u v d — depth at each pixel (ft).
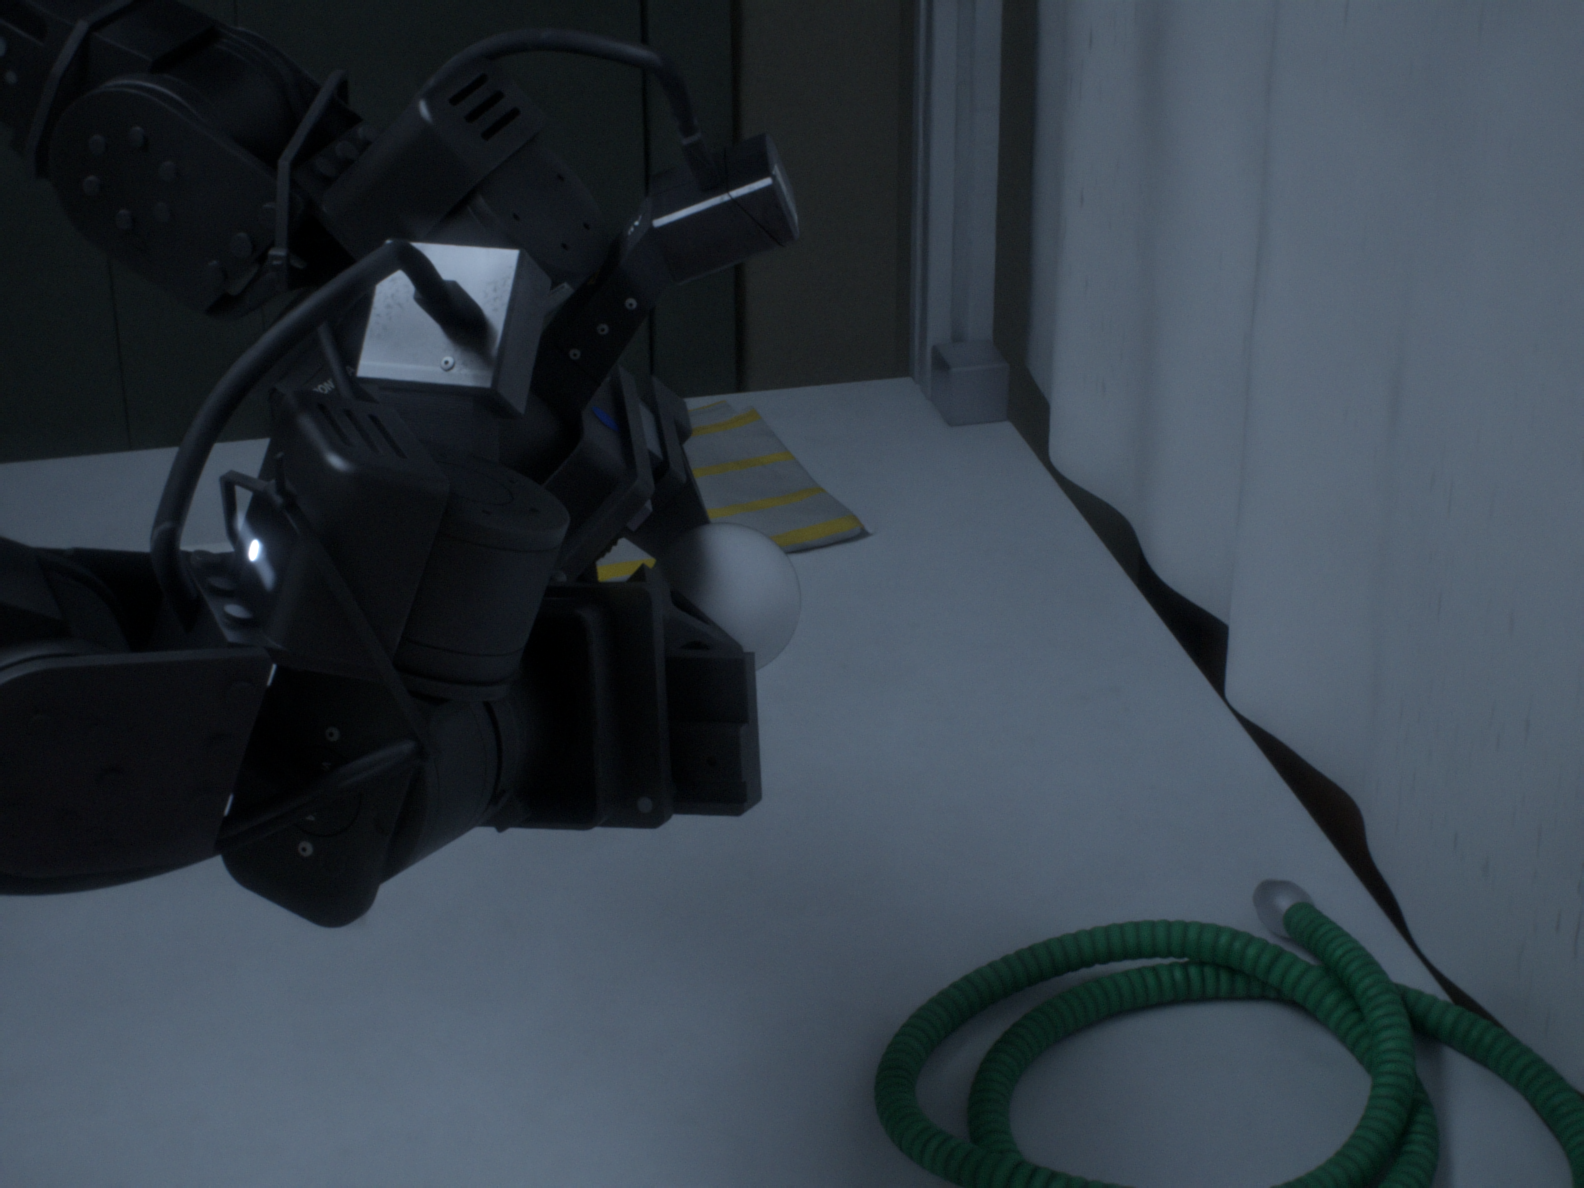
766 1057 3.864
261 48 3.169
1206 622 6.168
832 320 8.690
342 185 3.013
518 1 8.018
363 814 2.509
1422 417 3.934
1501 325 3.653
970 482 5.442
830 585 5.073
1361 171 4.116
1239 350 4.739
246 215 3.034
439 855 4.307
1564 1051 3.798
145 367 8.246
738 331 8.642
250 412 8.369
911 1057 3.780
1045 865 4.275
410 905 4.189
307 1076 3.831
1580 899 3.706
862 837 4.346
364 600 2.428
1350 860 5.509
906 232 8.499
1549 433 3.606
